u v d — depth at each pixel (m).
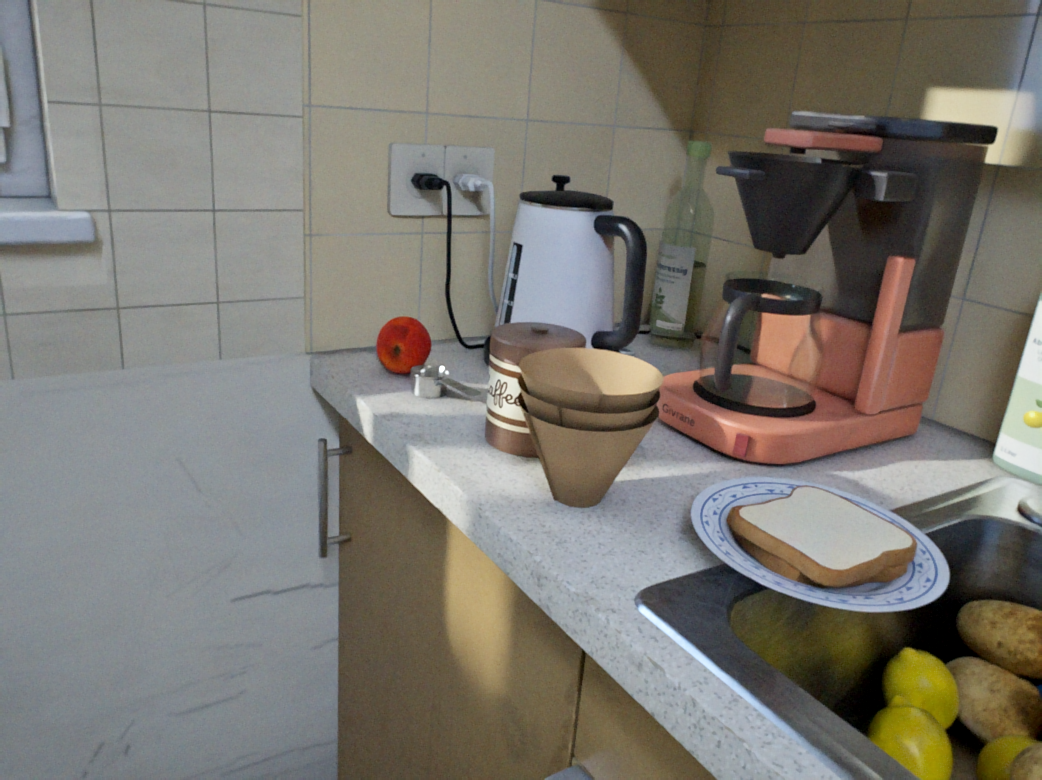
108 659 1.046
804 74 1.090
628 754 0.618
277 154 0.958
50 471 0.937
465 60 1.036
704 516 0.663
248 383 1.028
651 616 0.562
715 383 0.822
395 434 0.831
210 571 1.083
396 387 0.958
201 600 1.089
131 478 0.988
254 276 0.989
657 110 1.221
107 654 1.043
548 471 0.698
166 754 1.136
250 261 0.981
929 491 0.799
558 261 0.981
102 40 0.831
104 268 0.899
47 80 0.818
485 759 0.828
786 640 0.642
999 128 0.890
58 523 0.960
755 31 1.150
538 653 0.714
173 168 0.904
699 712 0.487
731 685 0.502
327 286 1.035
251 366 1.023
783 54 1.115
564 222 0.971
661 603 0.577
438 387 0.931
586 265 0.988
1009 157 0.885
